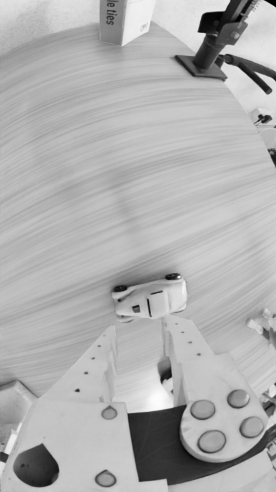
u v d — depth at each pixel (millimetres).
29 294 143
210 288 153
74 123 132
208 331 158
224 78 129
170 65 128
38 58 115
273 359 174
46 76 121
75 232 141
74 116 131
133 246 145
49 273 143
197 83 133
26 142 130
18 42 102
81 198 139
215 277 152
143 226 144
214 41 70
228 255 152
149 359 156
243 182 146
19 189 134
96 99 130
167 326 89
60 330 148
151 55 125
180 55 120
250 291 157
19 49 106
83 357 70
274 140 425
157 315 125
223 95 136
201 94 135
